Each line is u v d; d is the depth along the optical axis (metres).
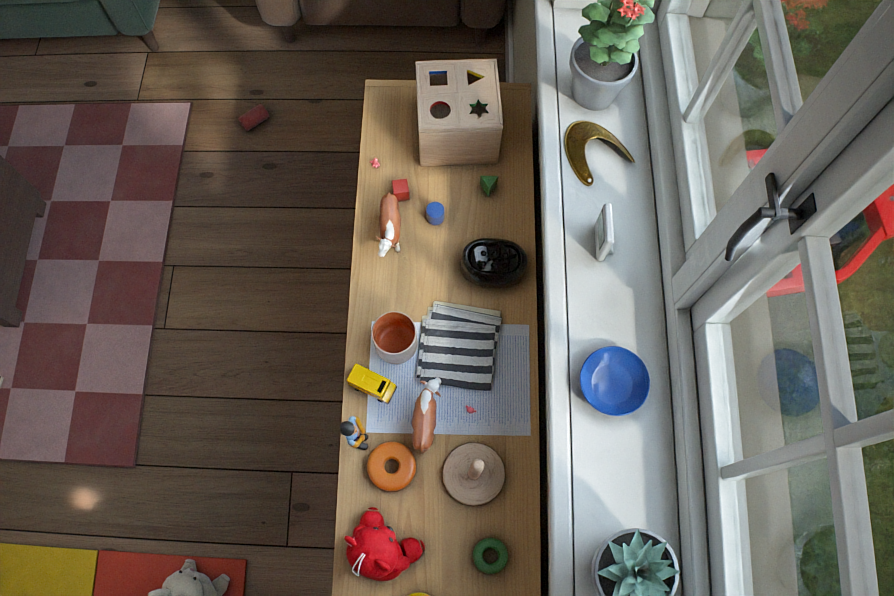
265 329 2.040
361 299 1.394
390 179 1.480
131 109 2.274
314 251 2.120
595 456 1.092
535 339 1.371
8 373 1.981
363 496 1.273
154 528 1.855
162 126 2.252
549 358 1.144
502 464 1.280
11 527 1.846
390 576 1.184
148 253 2.107
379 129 1.520
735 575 0.941
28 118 2.263
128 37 2.378
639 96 1.307
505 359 1.358
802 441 0.757
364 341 1.367
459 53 2.359
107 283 2.074
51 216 2.145
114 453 1.912
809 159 0.692
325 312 2.058
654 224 1.221
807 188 0.746
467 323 1.372
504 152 1.504
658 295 1.179
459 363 1.345
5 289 1.942
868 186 0.657
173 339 2.027
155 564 1.815
